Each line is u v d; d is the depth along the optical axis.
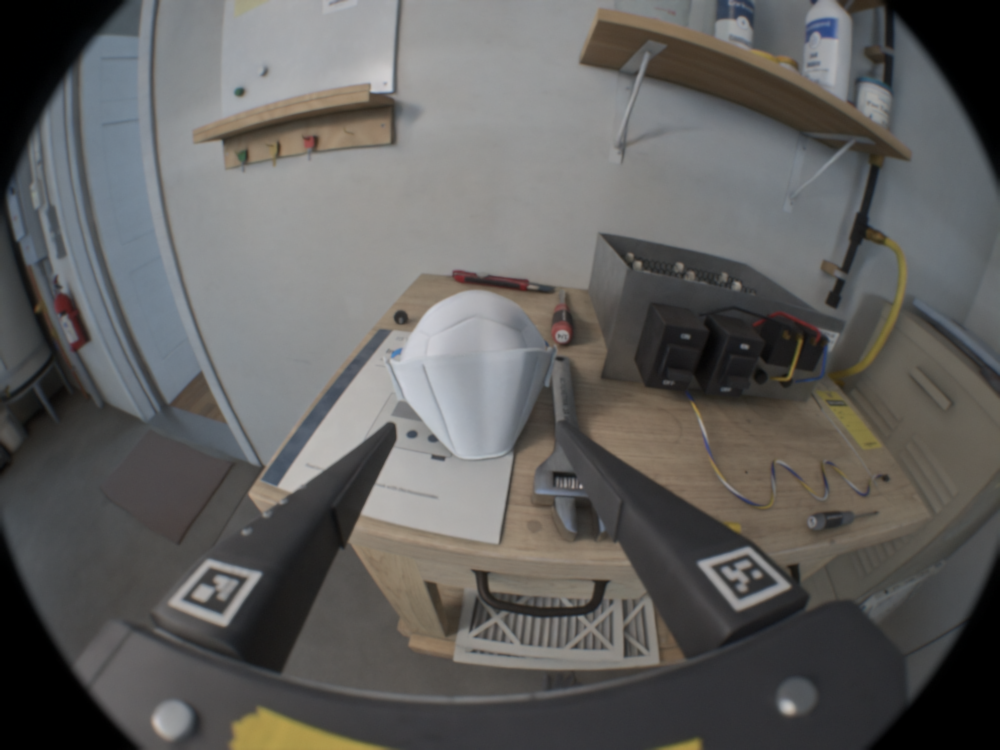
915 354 0.377
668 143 0.485
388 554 0.370
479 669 0.724
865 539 0.214
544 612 0.278
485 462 0.297
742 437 0.339
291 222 0.631
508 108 0.487
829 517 0.219
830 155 0.411
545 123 0.496
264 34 0.373
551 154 0.527
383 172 0.567
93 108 0.493
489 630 0.665
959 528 0.244
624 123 0.441
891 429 0.427
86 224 0.708
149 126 0.448
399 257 0.666
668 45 0.271
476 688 0.676
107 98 0.544
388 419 0.331
